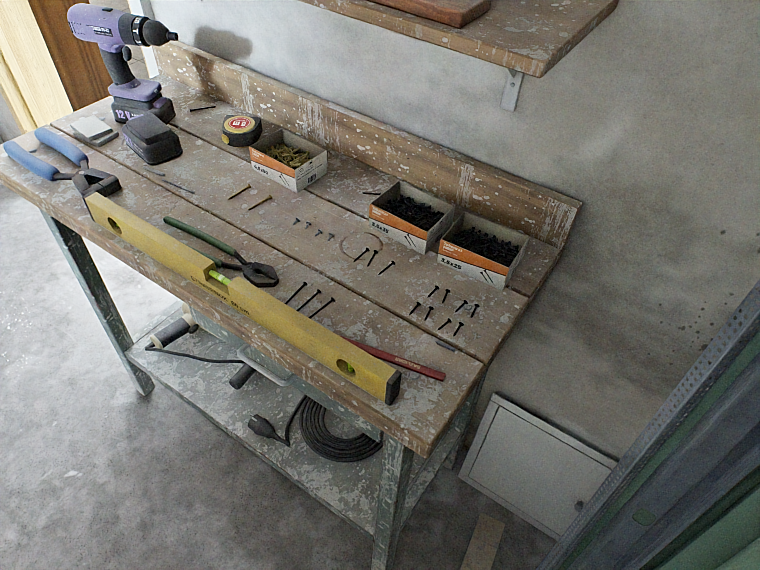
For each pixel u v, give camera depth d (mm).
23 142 1041
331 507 1195
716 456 808
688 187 747
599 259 901
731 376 725
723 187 721
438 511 1403
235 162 1027
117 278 1911
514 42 544
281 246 874
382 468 878
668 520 939
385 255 871
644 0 646
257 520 1367
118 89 1054
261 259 852
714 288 815
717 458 809
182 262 786
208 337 1482
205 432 1525
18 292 1846
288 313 714
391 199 938
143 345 1454
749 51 617
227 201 946
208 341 1472
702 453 820
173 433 1519
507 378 1237
